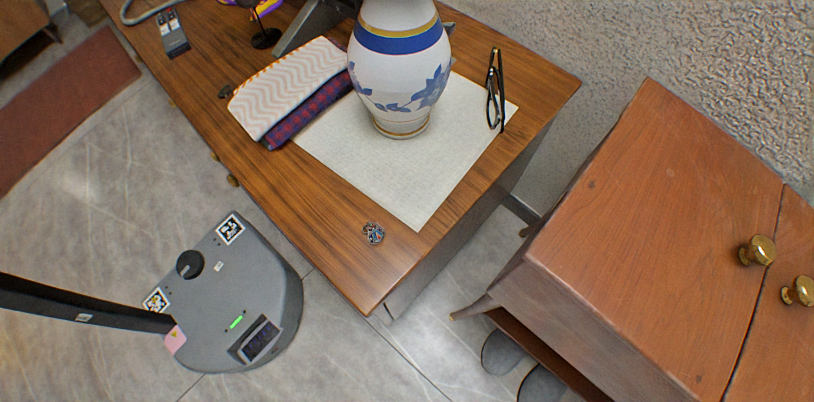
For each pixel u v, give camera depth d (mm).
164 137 1077
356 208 383
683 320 247
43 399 676
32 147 1080
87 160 1043
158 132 1089
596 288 262
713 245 277
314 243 365
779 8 233
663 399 276
